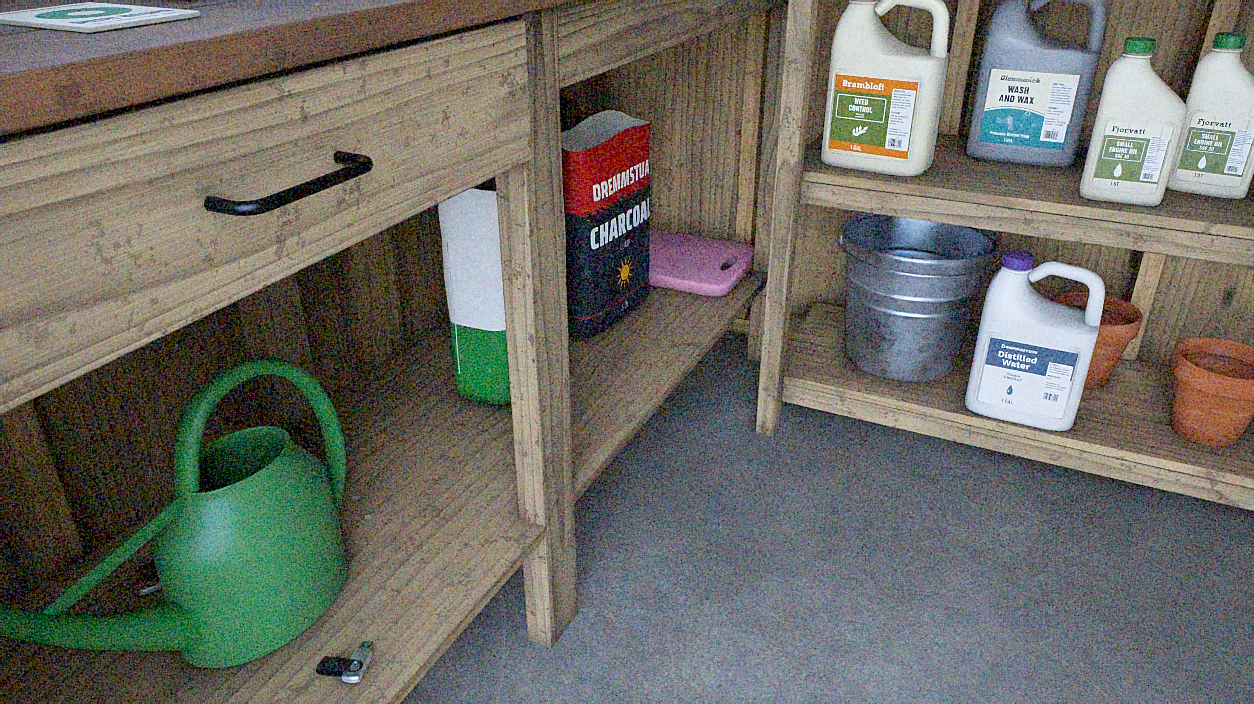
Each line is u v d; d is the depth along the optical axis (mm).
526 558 1216
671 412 1836
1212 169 1386
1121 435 1535
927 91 1435
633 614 1335
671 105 2078
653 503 1571
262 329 1264
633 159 1616
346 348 1641
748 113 1913
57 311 507
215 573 911
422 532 1165
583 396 1467
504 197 980
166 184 553
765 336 1664
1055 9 1662
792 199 1529
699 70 2014
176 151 555
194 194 573
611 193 1569
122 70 511
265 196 625
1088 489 1600
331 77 657
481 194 1271
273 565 949
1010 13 1495
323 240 684
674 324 1701
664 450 1715
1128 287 1806
